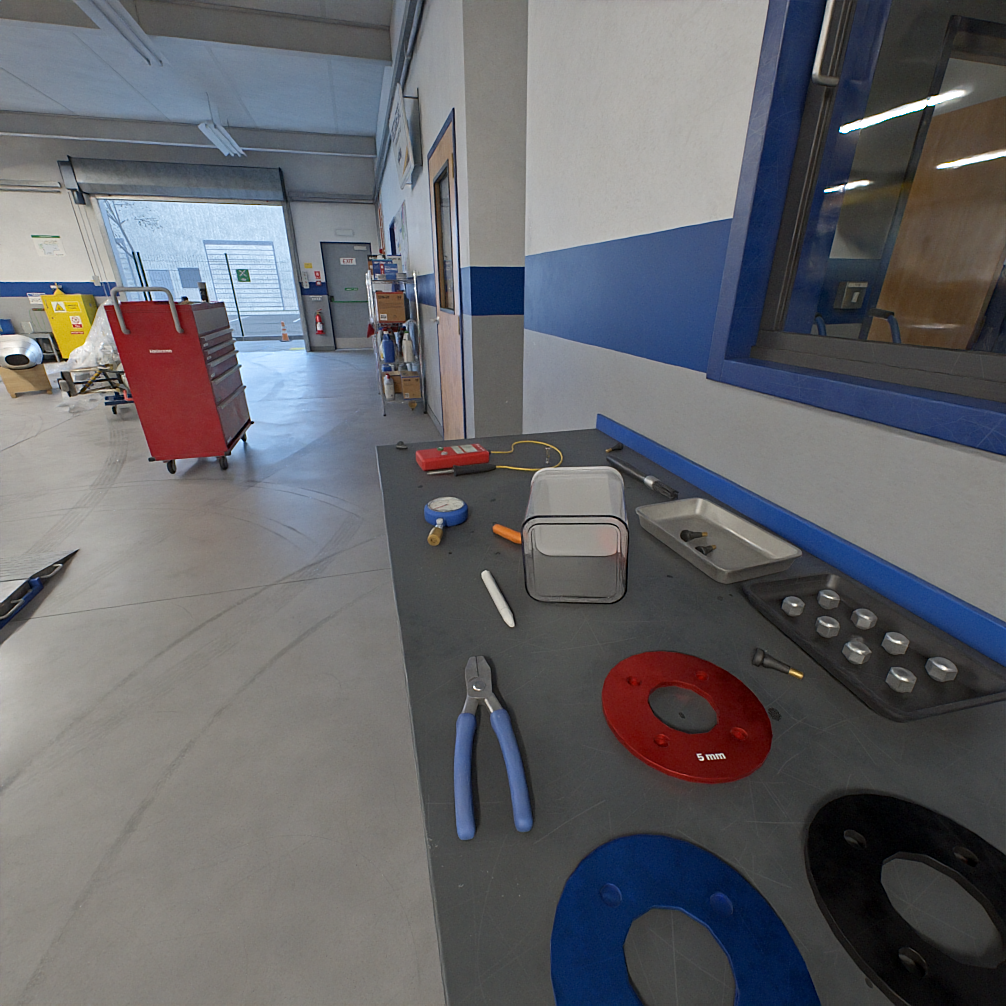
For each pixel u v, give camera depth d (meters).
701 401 0.917
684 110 0.871
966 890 0.311
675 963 0.278
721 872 0.316
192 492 3.218
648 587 0.626
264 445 4.173
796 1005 0.257
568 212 1.373
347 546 2.543
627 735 0.407
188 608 2.054
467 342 2.887
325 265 9.879
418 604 0.593
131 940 1.009
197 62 5.384
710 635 0.539
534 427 1.876
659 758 0.388
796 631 0.499
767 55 0.680
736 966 0.272
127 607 2.061
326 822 1.231
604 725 0.429
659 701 0.454
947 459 0.533
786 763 0.394
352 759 1.395
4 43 4.958
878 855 0.323
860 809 0.351
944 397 0.538
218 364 3.533
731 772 0.376
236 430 3.797
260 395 6.108
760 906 0.298
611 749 0.407
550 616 0.571
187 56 5.244
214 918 1.044
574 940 0.283
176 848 1.175
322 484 3.344
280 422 4.884
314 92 6.218
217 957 0.983
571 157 1.317
